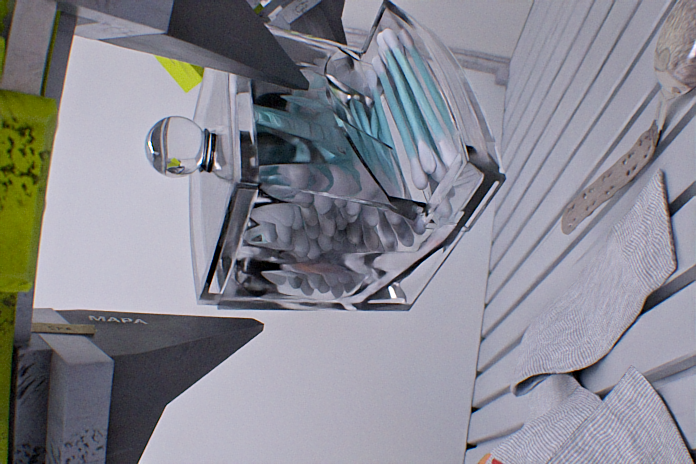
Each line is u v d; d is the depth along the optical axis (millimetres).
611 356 321
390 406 664
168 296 705
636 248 305
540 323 406
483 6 771
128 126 801
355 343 692
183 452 633
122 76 837
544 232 522
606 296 339
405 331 700
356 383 673
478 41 834
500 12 774
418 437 651
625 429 264
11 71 100
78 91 824
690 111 281
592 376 342
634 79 358
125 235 735
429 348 693
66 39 119
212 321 176
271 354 683
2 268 95
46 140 97
